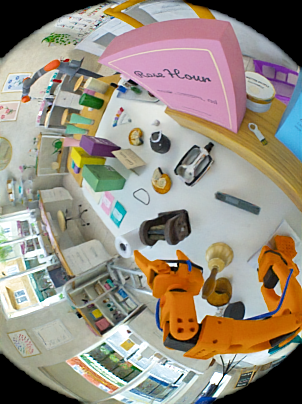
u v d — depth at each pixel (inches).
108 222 22.71
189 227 13.39
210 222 12.12
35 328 28.08
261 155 5.76
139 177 16.81
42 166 91.54
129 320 60.06
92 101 18.07
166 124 13.14
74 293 58.04
